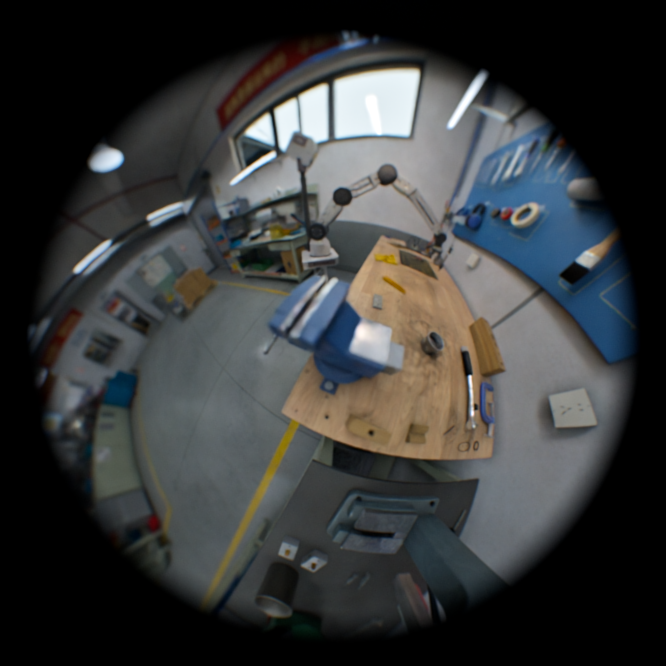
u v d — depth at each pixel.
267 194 0.934
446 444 0.140
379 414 0.206
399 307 0.368
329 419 0.205
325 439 0.359
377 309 0.359
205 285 1.929
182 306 1.400
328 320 0.134
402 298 0.395
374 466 0.455
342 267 1.965
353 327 0.184
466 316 0.369
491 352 0.192
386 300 0.384
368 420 0.201
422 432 0.164
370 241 1.357
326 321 0.133
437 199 0.476
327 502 0.106
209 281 1.999
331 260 0.871
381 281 0.450
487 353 0.209
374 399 0.224
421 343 0.285
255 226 1.543
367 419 0.202
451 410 0.184
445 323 0.337
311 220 1.318
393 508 0.072
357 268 1.864
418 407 0.204
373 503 0.090
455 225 0.429
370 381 0.246
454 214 0.415
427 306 0.381
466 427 0.146
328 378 0.235
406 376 0.247
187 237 1.539
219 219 0.940
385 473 0.416
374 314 0.347
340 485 0.133
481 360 0.230
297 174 0.658
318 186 0.808
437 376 0.238
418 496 0.087
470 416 0.152
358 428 0.152
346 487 0.129
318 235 0.696
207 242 2.062
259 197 0.973
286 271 1.661
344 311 0.175
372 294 0.398
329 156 0.421
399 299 0.391
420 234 0.936
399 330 0.317
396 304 0.375
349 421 0.177
